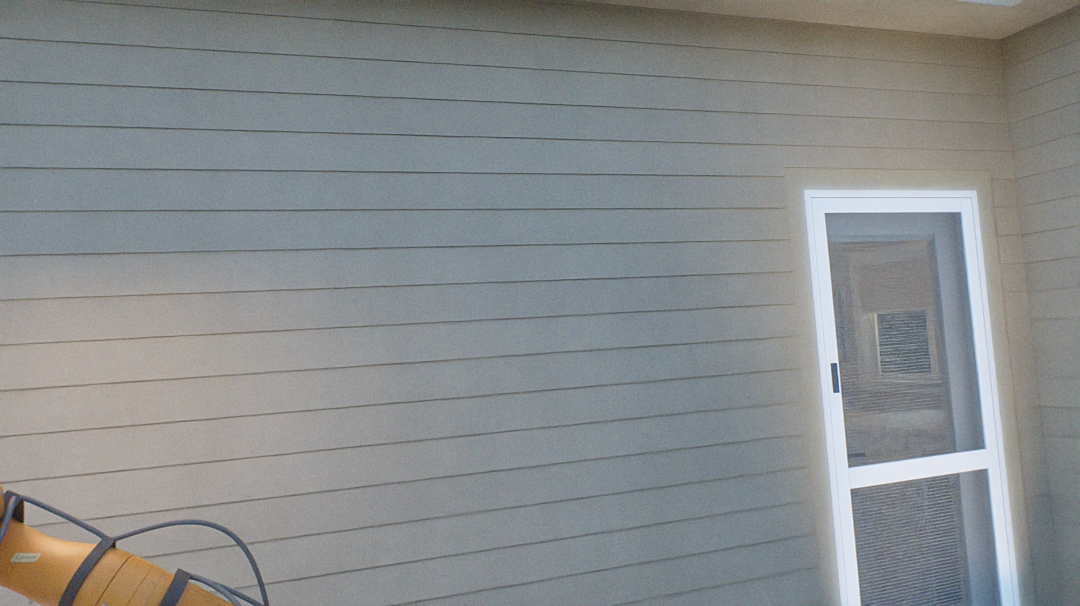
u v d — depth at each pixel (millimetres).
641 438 2820
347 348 2512
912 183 3344
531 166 2774
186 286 2372
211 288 2394
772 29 3173
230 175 2446
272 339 2443
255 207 2457
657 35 2991
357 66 2606
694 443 2886
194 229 2396
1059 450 3387
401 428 2545
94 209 2308
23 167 2262
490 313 2676
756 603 2912
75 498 2229
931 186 3377
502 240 2713
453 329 2633
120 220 2332
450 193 2669
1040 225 3430
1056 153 3351
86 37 2343
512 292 2712
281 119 2508
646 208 2914
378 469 2510
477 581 2581
